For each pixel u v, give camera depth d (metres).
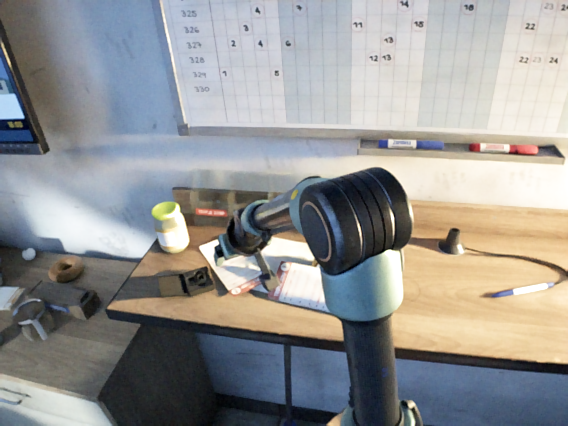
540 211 0.843
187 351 1.308
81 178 1.084
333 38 0.735
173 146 0.964
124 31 0.822
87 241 1.229
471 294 0.757
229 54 0.792
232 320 0.745
